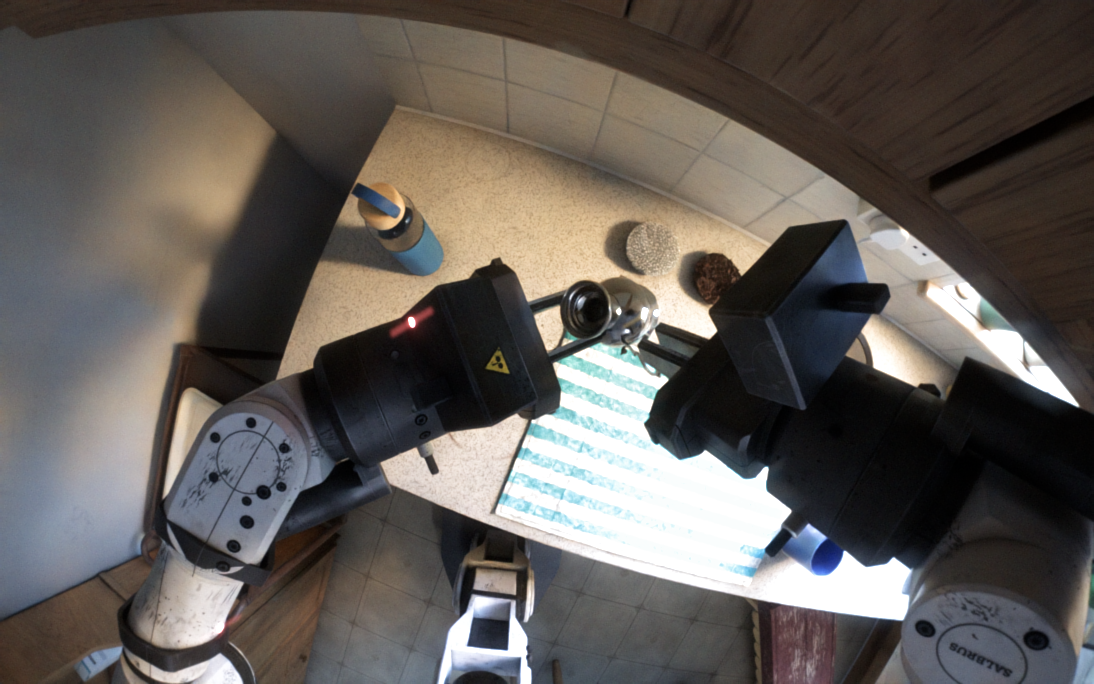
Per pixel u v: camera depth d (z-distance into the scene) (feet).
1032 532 0.195
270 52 1.658
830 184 1.275
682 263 1.964
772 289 0.385
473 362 0.532
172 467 2.489
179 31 1.460
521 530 1.912
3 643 0.889
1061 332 0.166
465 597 2.608
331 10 0.291
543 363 0.876
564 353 0.945
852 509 0.398
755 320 0.378
